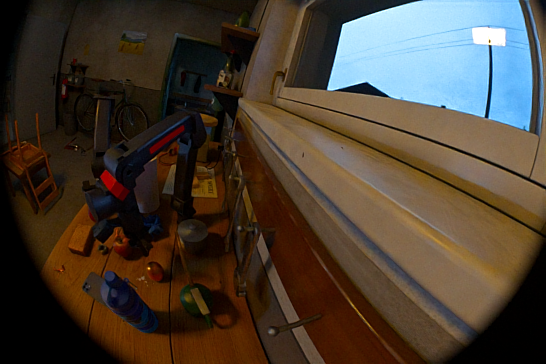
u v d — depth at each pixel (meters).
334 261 0.114
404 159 0.192
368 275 0.083
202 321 0.181
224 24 0.660
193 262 0.351
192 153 0.449
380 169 0.128
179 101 4.877
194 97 4.952
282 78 0.689
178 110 0.405
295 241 0.153
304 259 0.132
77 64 1.302
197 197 0.669
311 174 0.137
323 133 0.262
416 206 0.066
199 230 0.412
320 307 0.090
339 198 0.102
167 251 0.343
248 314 0.242
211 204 0.660
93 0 1.070
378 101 0.252
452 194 0.092
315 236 0.146
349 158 0.140
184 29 2.123
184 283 0.268
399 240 0.056
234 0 1.923
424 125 0.171
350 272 0.098
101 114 0.302
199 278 0.305
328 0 0.502
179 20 2.040
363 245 0.099
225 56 5.106
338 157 0.134
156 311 0.148
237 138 0.599
